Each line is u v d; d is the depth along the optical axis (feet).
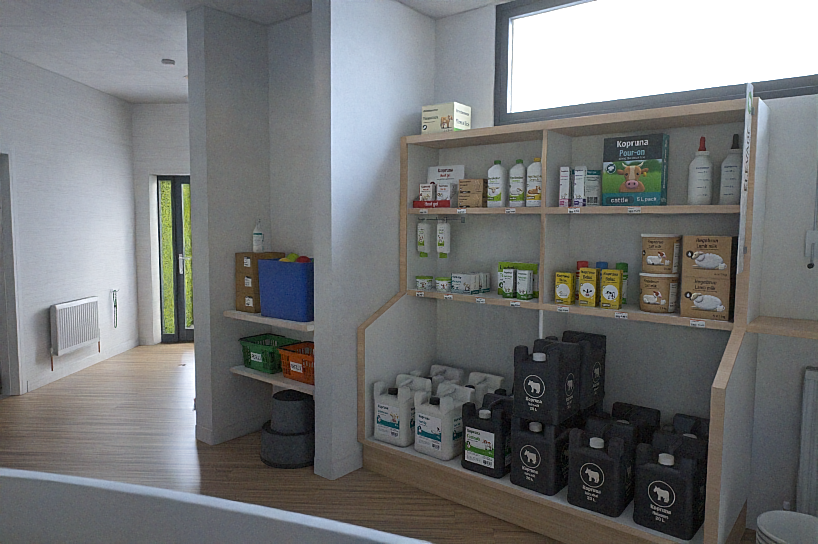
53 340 17.473
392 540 1.717
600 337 10.250
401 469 11.030
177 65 16.765
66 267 18.327
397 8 11.781
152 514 1.987
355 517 9.719
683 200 9.746
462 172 11.914
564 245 10.895
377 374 11.675
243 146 12.960
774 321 8.583
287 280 11.508
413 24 12.201
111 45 14.883
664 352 10.084
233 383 13.116
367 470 11.555
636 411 9.872
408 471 10.922
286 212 13.270
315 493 10.564
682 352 9.899
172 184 23.036
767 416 9.201
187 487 10.764
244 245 13.131
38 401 15.765
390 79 11.740
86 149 19.324
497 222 12.015
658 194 9.483
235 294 13.021
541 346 9.805
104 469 11.512
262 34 13.178
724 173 8.895
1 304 16.105
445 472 10.372
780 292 8.952
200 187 12.484
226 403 13.003
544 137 10.097
